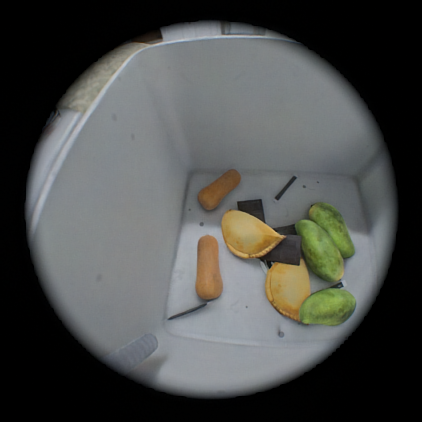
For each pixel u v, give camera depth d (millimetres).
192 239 407
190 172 479
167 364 214
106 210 186
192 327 332
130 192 230
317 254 307
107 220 188
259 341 308
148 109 261
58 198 128
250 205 412
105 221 185
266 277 349
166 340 294
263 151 391
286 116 301
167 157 343
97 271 172
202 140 381
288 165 423
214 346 292
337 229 325
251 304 338
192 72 248
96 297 168
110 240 193
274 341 305
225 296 350
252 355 263
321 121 297
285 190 425
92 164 163
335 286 315
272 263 363
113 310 193
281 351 276
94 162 166
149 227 282
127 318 219
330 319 258
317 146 354
